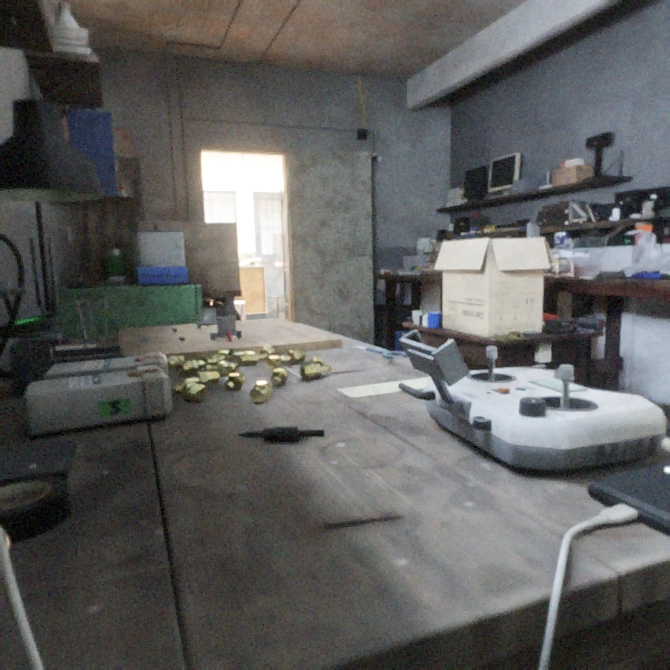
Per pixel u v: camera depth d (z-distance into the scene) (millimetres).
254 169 8703
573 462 386
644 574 286
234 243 2366
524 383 498
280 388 703
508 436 395
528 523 331
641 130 3929
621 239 3442
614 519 323
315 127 5511
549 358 2809
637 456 400
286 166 5507
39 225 1104
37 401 518
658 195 3747
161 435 522
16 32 605
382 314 5690
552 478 397
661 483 362
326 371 767
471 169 5606
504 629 252
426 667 238
